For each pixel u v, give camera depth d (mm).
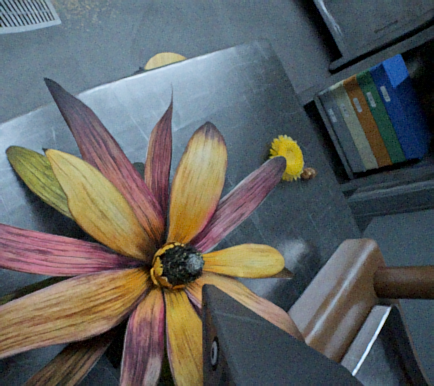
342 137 1533
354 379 58
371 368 198
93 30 999
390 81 1242
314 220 258
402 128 1308
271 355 65
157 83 189
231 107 223
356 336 190
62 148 150
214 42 1324
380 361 206
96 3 1018
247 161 224
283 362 62
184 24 1241
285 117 258
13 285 127
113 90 171
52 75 899
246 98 234
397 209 1331
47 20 911
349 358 175
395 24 1459
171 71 197
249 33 1473
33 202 139
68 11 952
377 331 183
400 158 1380
